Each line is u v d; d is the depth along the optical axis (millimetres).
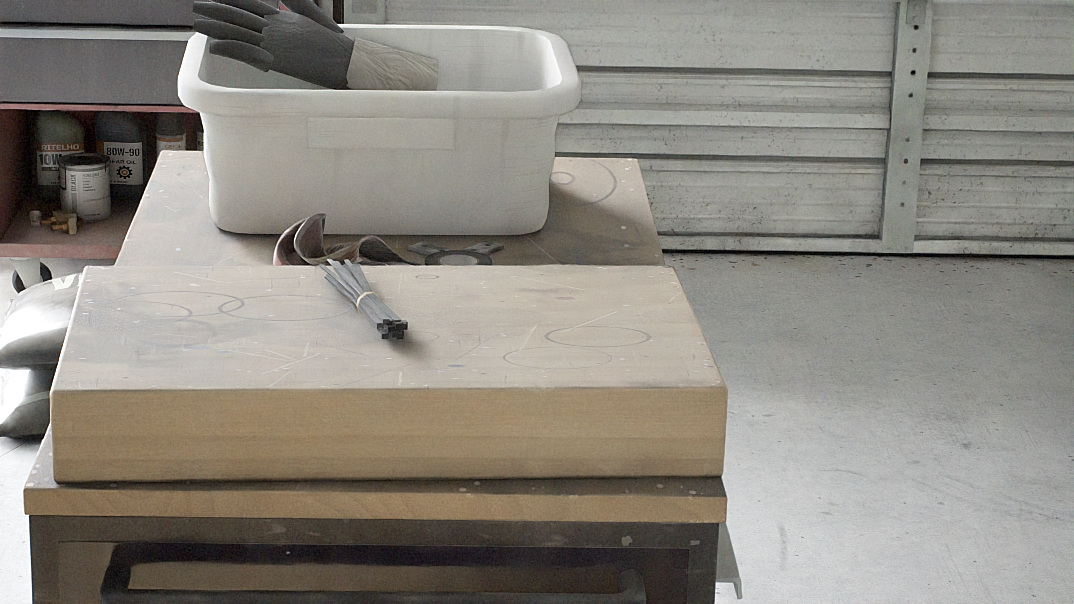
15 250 5058
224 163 2173
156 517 1670
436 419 1671
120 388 1648
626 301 1846
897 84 5447
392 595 1645
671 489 1684
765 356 4947
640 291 1869
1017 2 5396
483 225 2206
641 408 1681
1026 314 5236
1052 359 4976
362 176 2179
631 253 2179
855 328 5121
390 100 2134
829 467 4411
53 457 1657
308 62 2299
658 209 5569
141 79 4947
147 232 2197
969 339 5076
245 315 1793
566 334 1773
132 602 1634
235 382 1665
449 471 1684
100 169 5185
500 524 1680
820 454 4467
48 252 5062
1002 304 5294
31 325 4459
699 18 5429
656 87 5477
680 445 1692
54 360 4414
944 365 4926
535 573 1691
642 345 1756
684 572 1695
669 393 1679
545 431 1680
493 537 1683
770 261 5533
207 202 2289
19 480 4257
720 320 5146
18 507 4150
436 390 1665
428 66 2357
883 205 5558
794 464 4420
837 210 5584
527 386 1673
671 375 1700
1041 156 5559
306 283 1865
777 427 4586
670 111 5469
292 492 1663
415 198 2192
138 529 1672
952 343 5050
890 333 5098
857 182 5564
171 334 1751
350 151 2170
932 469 4415
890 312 5224
